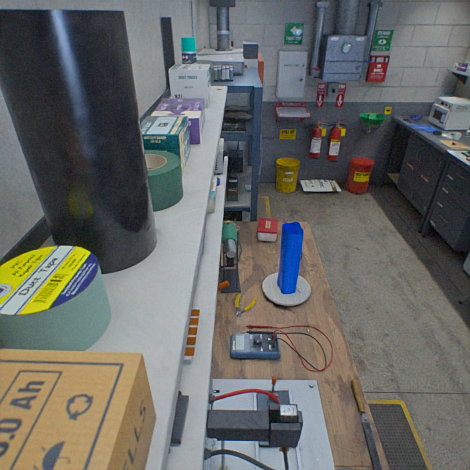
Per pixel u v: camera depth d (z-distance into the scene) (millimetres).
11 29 288
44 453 181
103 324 351
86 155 353
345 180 4624
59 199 377
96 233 402
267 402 1027
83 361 229
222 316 1367
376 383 2121
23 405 203
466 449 1799
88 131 342
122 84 352
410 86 3970
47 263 345
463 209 2889
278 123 4221
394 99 4050
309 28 3668
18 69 306
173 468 547
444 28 3651
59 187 368
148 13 1238
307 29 3673
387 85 3967
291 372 1153
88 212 385
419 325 2519
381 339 2409
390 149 4291
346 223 3754
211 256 1028
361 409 1027
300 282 1499
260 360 1193
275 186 4562
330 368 1167
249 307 1396
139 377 229
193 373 692
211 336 772
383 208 4049
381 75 3854
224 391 1081
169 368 320
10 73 311
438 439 1841
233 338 1228
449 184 3080
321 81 3954
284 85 3845
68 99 321
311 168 4537
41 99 318
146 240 454
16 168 510
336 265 3122
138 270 442
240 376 1140
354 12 3377
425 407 1992
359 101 4068
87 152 352
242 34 3707
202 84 1170
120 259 432
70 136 339
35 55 298
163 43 1487
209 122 1054
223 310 1395
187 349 719
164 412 284
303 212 3962
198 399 645
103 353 235
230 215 2631
